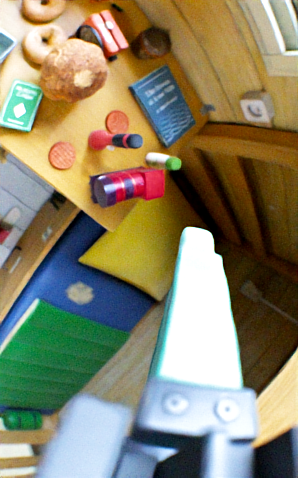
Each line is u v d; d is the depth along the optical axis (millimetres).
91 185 457
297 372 228
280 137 424
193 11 285
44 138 381
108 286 1109
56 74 258
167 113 490
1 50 247
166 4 296
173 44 409
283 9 177
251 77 368
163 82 444
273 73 302
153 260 999
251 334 1045
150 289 1124
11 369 923
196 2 259
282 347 909
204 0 246
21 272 880
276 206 752
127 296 1226
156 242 964
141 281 1062
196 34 344
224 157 645
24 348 923
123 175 443
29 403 1099
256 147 475
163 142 531
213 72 428
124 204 556
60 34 273
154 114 472
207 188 935
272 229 925
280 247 1007
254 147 480
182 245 102
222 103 509
